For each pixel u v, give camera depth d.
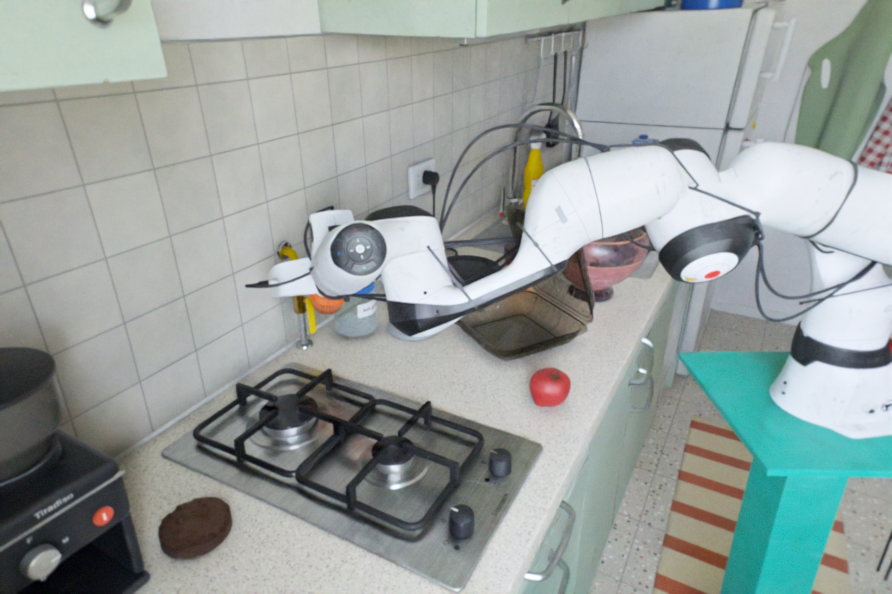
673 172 0.769
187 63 0.893
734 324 3.181
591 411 1.025
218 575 0.746
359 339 1.241
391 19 1.048
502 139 1.932
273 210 1.098
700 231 0.793
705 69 2.196
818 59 2.722
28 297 0.773
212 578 0.743
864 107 2.602
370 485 0.863
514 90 1.931
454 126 1.632
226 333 1.062
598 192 0.770
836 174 0.819
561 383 1.001
